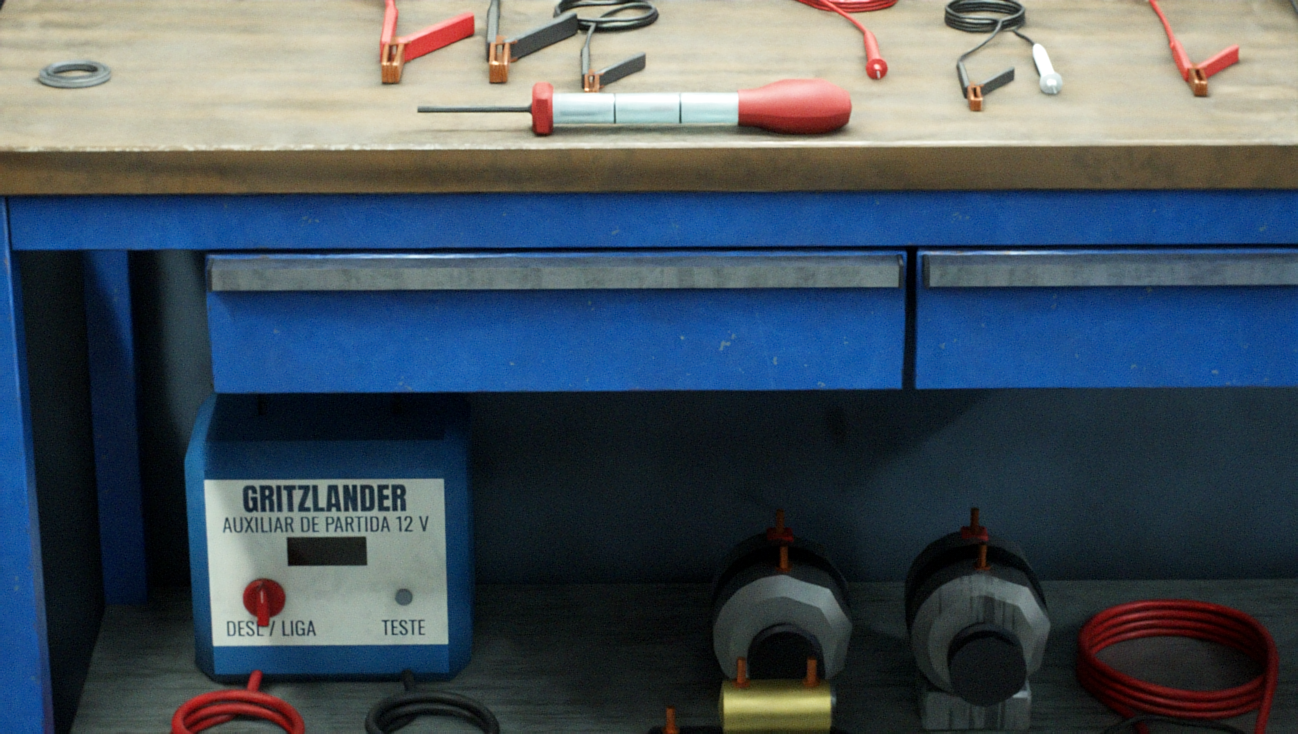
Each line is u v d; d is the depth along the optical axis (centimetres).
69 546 371.3
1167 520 371.9
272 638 347.1
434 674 349.3
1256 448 369.0
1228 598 367.9
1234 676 352.2
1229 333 289.0
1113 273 284.4
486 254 285.8
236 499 341.5
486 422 366.7
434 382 289.6
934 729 341.9
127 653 356.8
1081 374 290.2
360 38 305.6
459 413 350.3
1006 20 306.7
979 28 308.2
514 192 282.4
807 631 331.6
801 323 288.2
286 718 341.4
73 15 311.7
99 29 308.0
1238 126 284.7
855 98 291.0
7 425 290.1
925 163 281.8
